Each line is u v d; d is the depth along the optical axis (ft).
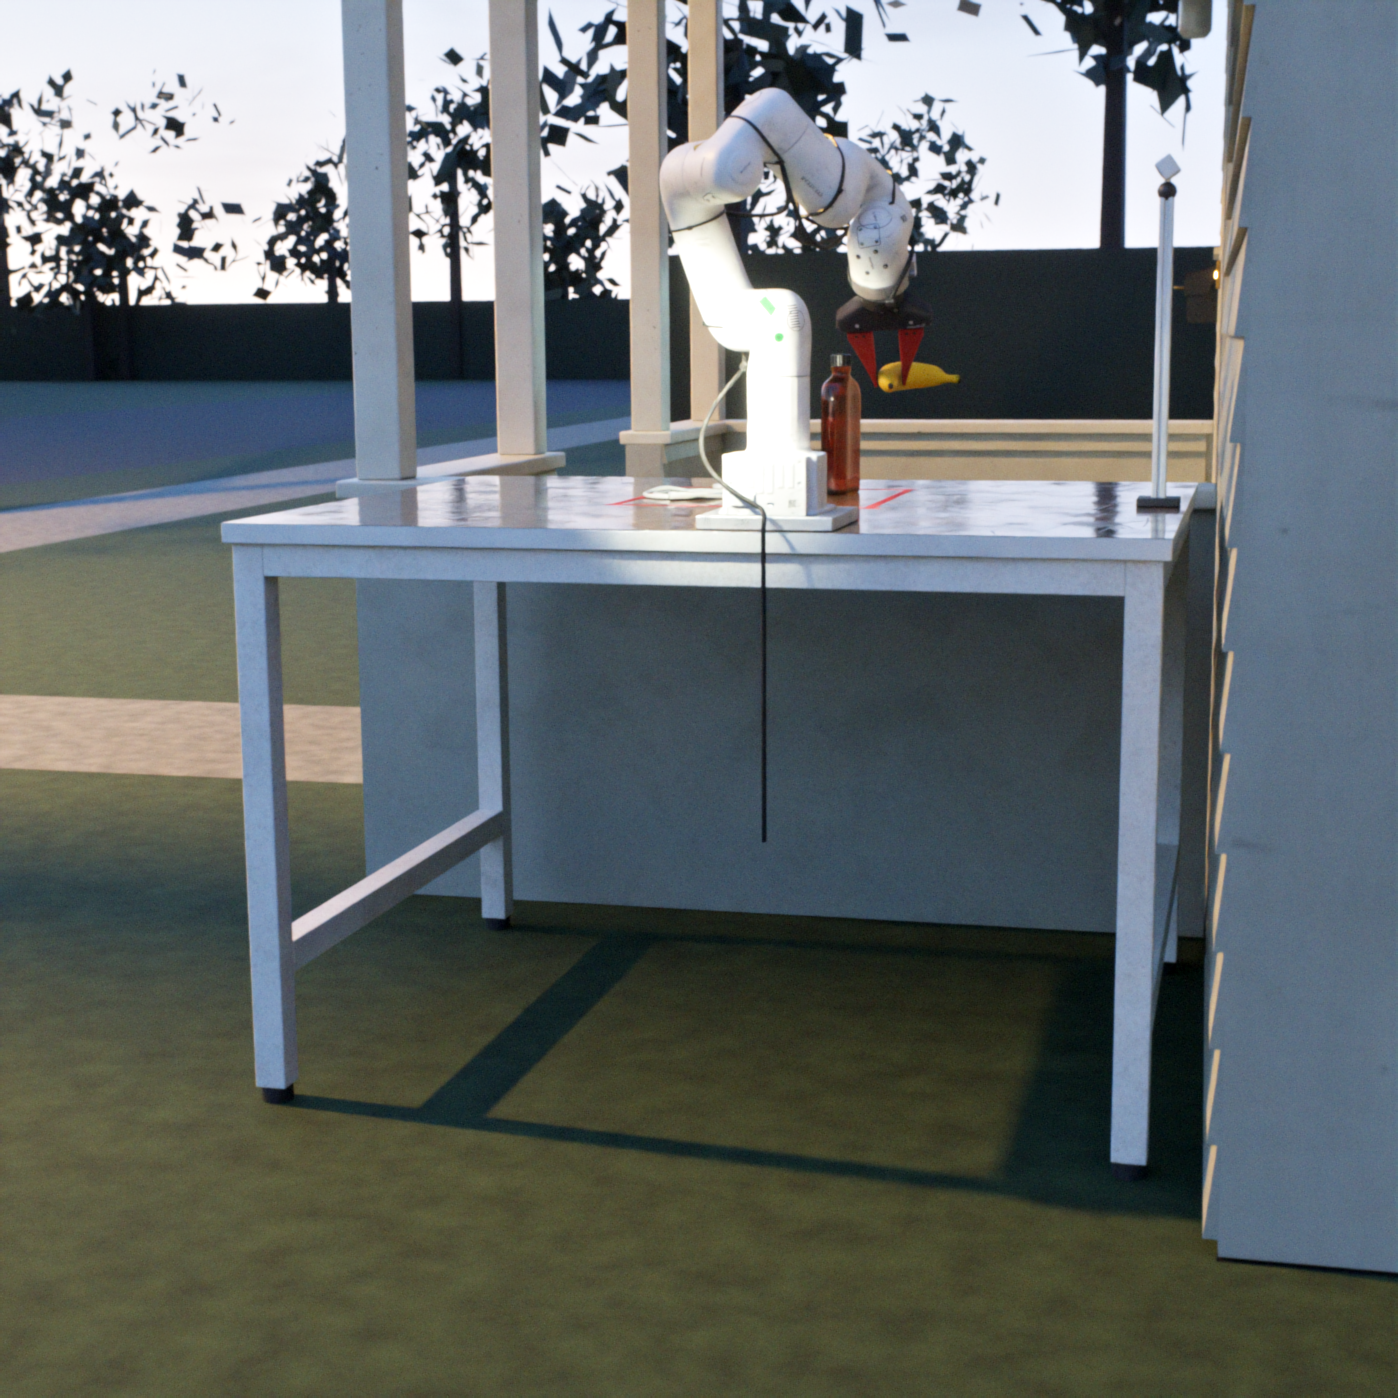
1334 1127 7.939
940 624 12.441
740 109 8.699
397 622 13.213
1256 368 7.562
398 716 13.314
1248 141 7.538
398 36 12.813
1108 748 12.335
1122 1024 8.764
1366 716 7.671
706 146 8.679
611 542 8.950
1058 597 12.260
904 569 8.687
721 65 21.183
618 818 13.092
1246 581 7.690
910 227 9.170
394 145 12.803
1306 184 7.424
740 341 9.040
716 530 8.855
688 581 8.927
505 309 15.560
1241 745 7.789
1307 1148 7.975
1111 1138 8.858
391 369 12.971
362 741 13.397
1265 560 7.663
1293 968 7.878
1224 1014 7.968
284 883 9.729
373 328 12.955
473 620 13.097
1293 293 7.493
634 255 19.138
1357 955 7.817
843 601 12.550
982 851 12.604
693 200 8.864
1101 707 12.306
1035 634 12.324
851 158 8.941
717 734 12.860
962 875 12.656
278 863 9.662
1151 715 8.530
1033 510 9.721
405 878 11.123
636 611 12.850
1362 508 7.558
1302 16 7.339
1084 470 20.779
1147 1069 8.768
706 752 12.894
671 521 9.295
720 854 12.979
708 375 21.528
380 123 12.736
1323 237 7.440
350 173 12.829
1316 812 7.767
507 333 15.586
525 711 13.116
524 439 15.688
